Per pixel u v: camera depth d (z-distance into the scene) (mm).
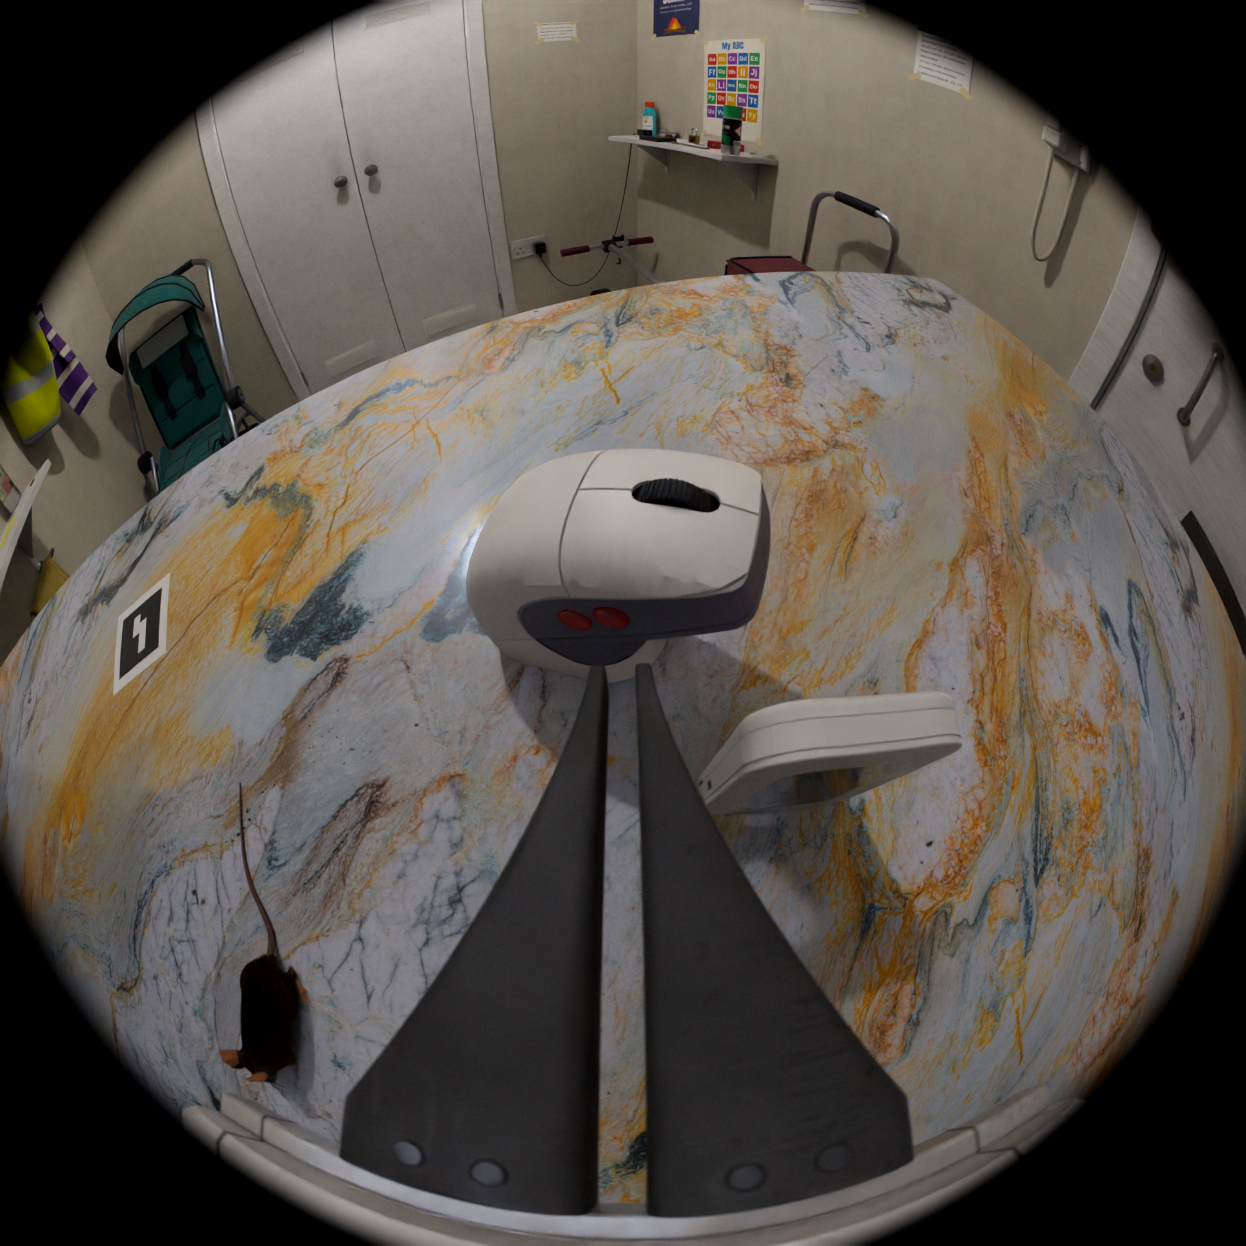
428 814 184
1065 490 280
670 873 68
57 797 156
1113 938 120
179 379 956
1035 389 360
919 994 137
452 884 170
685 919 61
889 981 143
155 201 474
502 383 316
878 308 403
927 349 365
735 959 54
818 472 271
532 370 323
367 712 204
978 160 395
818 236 939
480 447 283
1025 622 222
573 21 622
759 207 1040
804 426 291
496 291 1680
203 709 202
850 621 223
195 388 1011
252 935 148
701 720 203
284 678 212
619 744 198
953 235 598
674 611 144
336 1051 125
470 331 360
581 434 286
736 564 134
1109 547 253
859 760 98
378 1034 133
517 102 940
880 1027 132
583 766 89
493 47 664
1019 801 174
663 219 1466
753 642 219
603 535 141
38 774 160
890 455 281
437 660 217
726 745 126
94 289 528
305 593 236
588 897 66
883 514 256
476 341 350
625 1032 141
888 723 96
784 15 354
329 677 212
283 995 125
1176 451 362
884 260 812
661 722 98
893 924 156
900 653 215
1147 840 144
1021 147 276
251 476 288
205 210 682
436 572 239
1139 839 147
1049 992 118
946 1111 97
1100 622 220
